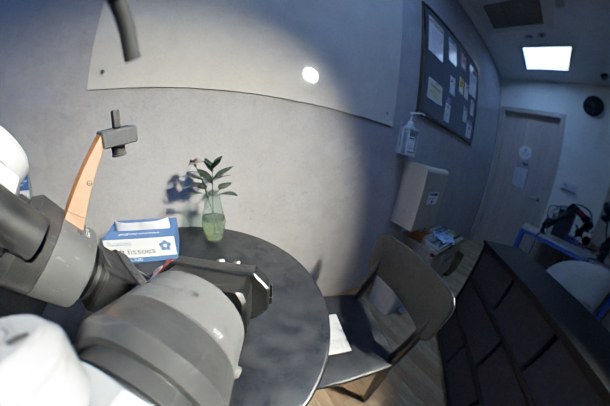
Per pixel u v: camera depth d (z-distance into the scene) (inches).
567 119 40.09
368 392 21.19
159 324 2.23
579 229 27.07
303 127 29.35
